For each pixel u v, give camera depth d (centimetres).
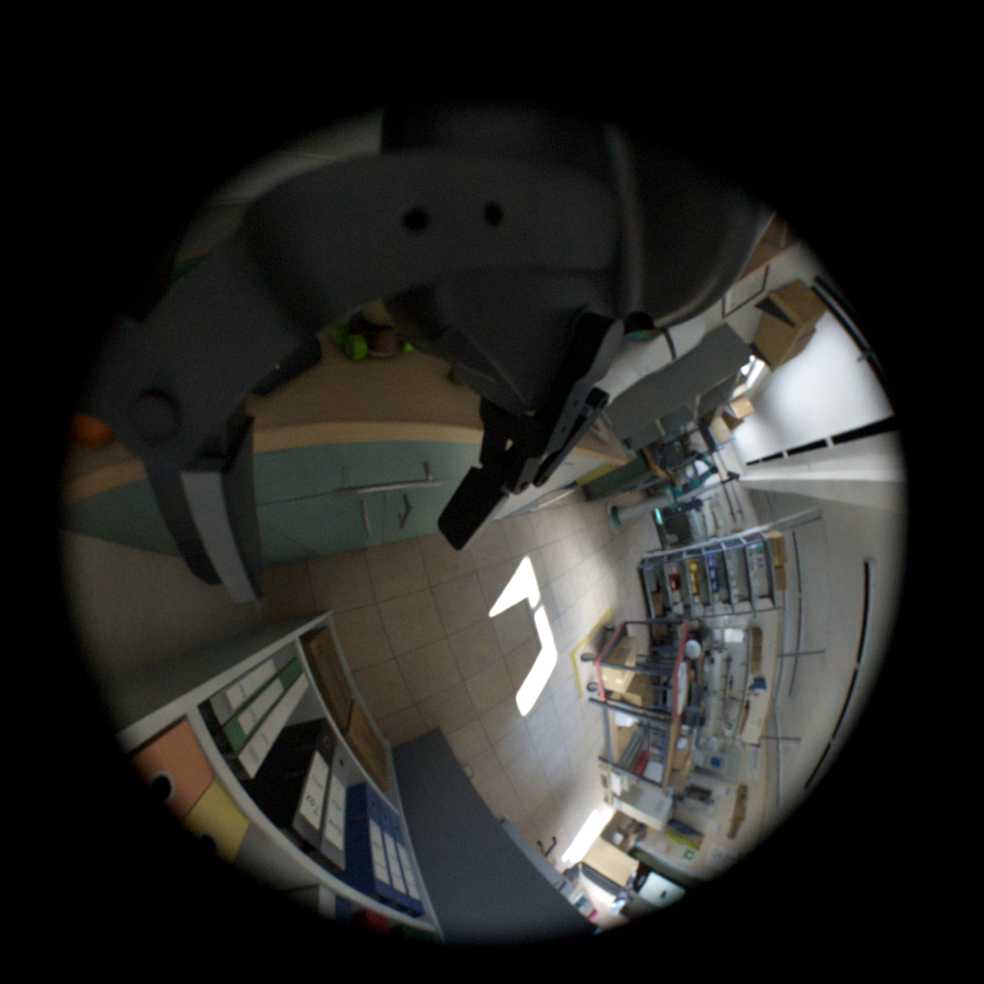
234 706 8.2
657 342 17.3
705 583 178.0
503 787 66.3
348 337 13.3
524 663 109.4
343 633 69.0
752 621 109.1
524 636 116.1
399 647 79.6
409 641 83.0
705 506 345.0
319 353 11.9
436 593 98.2
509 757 78.6
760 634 90.2
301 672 29.7
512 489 7.7
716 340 41.0
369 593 81.3
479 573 114.7
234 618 32.5
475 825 19.9
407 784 36.1
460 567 109.8
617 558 217.0
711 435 150.8
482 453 8.1
